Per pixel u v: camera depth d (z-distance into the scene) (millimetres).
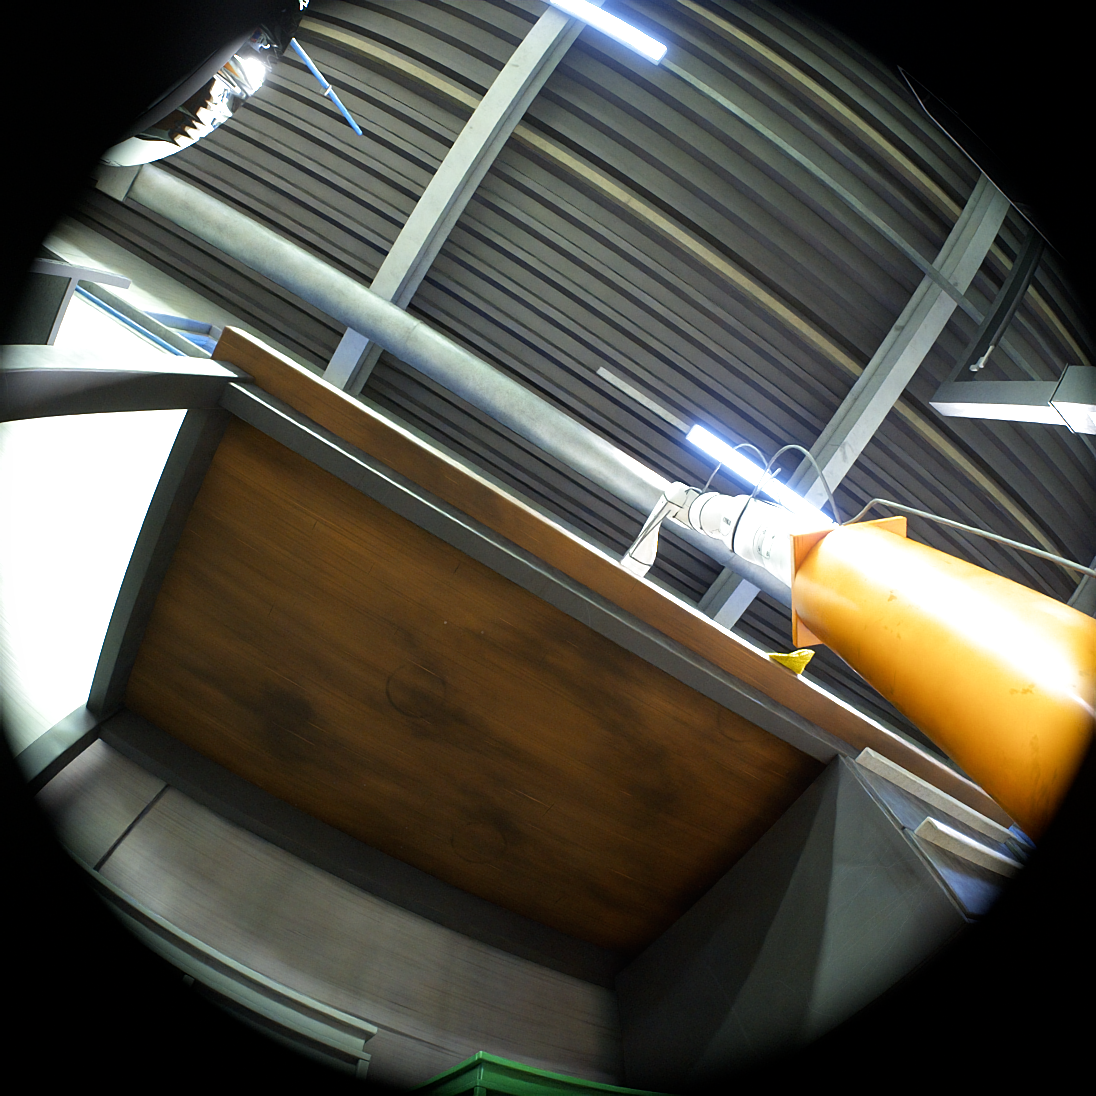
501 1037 672
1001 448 4807
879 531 508
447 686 724
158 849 639
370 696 728
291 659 714
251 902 660
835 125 4108
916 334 3973
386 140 4093
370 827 787
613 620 636
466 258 4343
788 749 754
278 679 722
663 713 736
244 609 695
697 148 4118
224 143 4119
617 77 4044
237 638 706
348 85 3965
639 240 4394
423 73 3848
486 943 775
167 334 2548
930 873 471
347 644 708
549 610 697
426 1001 670
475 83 3987
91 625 892
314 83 4013
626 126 4152
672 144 4189
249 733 745
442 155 4206
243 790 746
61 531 1034
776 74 3964
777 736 679
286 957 618
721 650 712
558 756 753
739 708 668
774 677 724
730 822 787
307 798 774
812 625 531
